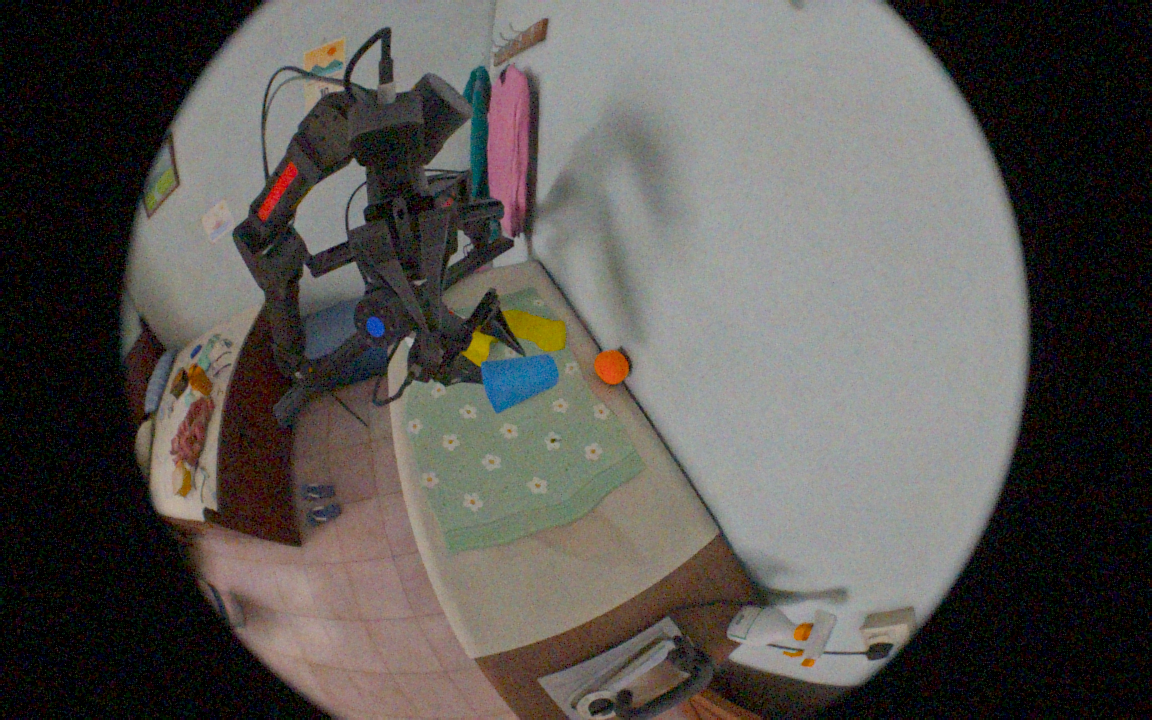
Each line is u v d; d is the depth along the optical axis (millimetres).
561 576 308
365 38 431
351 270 1314
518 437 471
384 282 178
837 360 184
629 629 247
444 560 294
